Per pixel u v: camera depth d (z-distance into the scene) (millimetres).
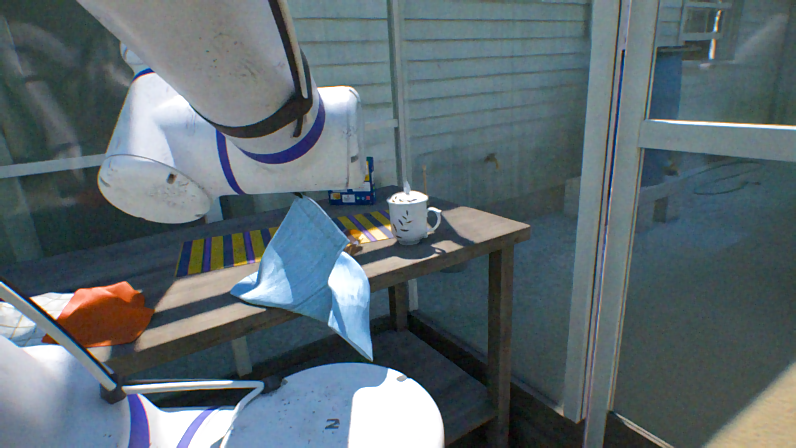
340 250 741
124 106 442
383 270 850
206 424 340
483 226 1053
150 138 410
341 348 1510
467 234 1008
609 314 1031
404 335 1562
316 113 372
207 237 1095
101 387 270
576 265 1025
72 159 1040
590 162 936
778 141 704
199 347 686
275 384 363
